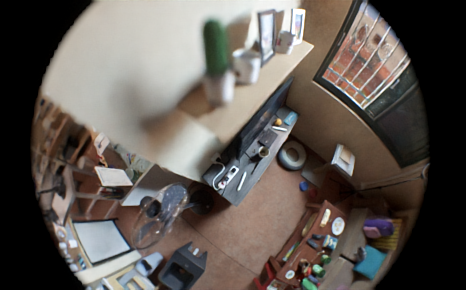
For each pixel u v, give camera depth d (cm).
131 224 129.9
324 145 135.8
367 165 96.9
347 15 31.0
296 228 129.9
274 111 102.4
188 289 75.5
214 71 23.9
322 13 41.3
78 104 11.9
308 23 54.1
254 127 70.1
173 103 34.0
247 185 100.1
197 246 124.7
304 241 90.1
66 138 140.3
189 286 77.2
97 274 37.9
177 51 23.5
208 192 148.5
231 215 139.5
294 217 135.4
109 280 45.7
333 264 84.2
